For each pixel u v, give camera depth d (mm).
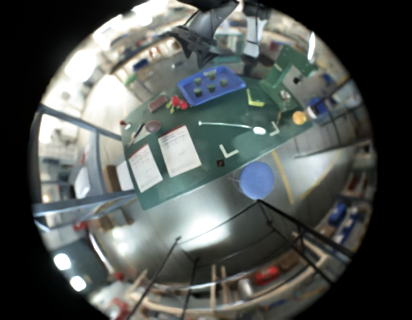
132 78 811
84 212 324
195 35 69
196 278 898
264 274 677
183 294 854
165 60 1366
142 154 396
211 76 348
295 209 938
